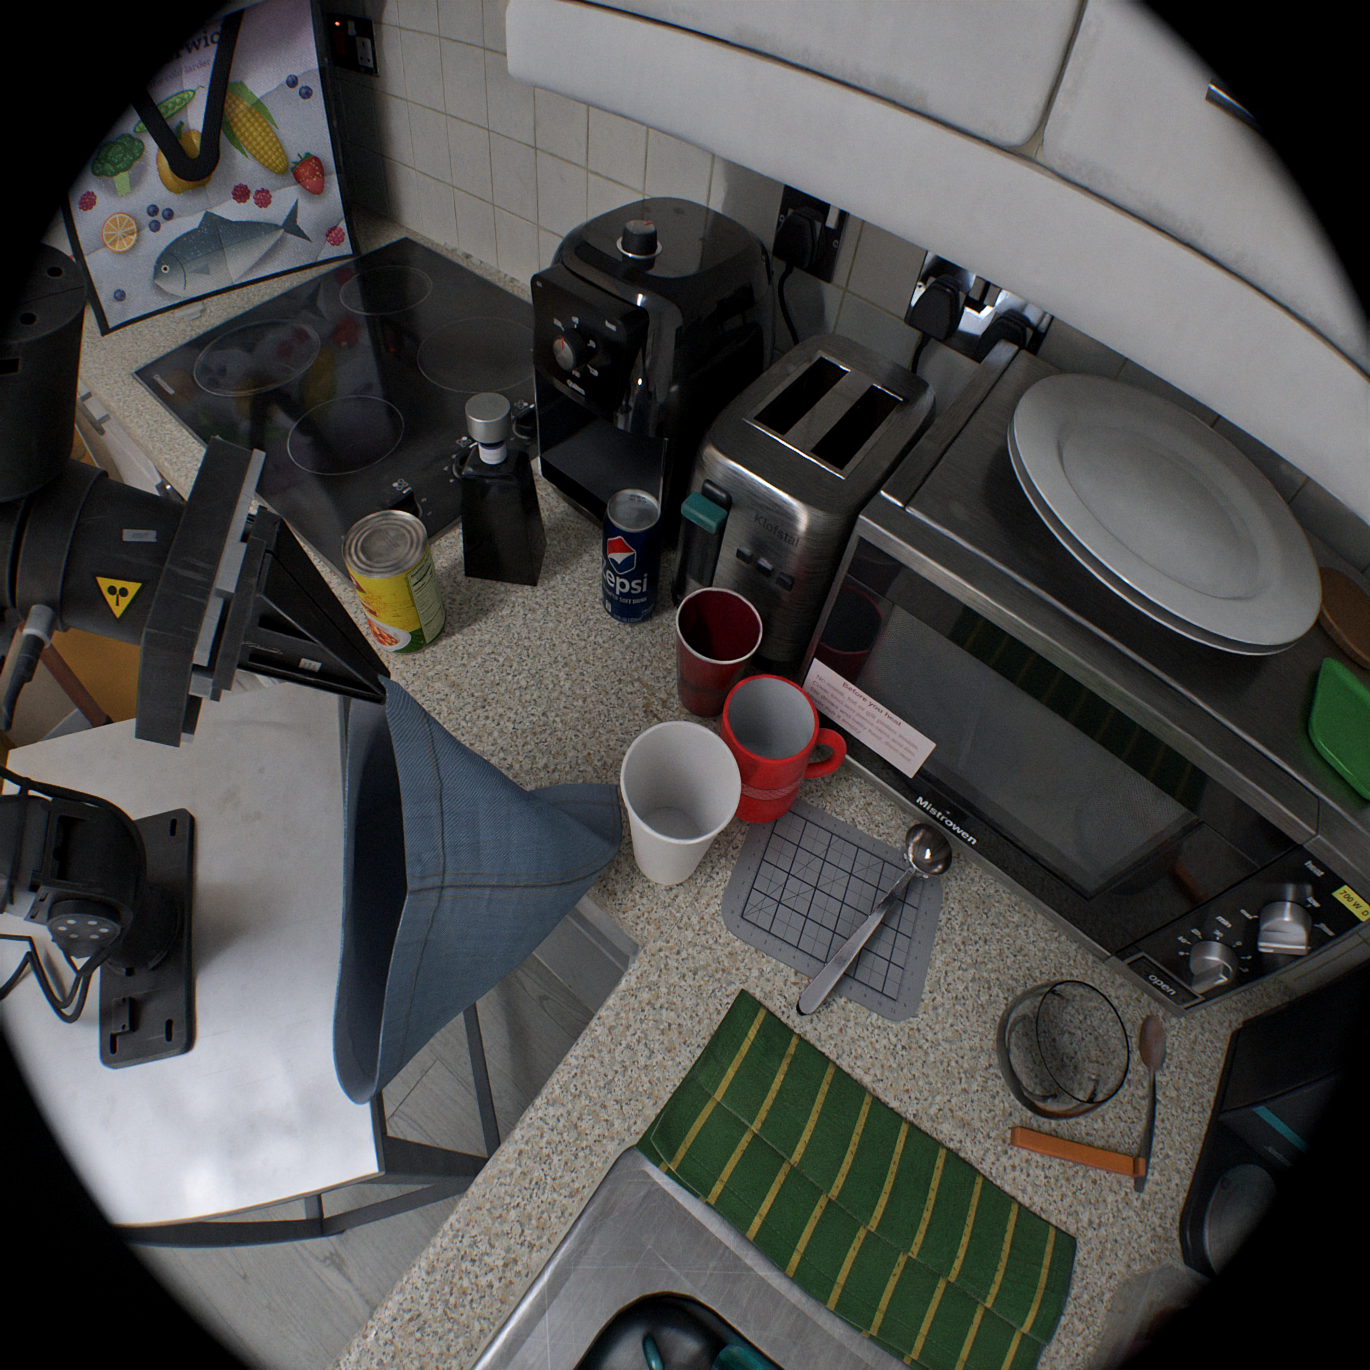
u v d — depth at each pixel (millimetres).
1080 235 319
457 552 722
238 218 907
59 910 358
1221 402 319
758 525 563
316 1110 440
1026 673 437
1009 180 327
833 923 549
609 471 775
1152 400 535
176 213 848
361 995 435
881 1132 463
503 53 806
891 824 608
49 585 210
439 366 892
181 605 223
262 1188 407
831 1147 449
